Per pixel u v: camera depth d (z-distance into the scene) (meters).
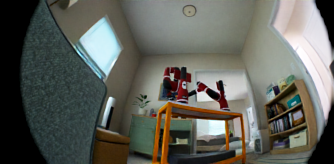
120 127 1.881
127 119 1.991
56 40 0.112
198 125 5.141
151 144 1.365
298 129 0.537
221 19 1.996
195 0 1.716
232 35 2.297
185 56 2.911
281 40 0.998
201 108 1.038
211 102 5.786
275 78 1.262
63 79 0.142
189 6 1.789
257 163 0.659
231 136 2.523
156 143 0.937
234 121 4.869
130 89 2.457
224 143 2.373
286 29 1.577
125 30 2.161
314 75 0.795
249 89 2.069
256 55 1.873
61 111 0.125
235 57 2.696
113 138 0.487
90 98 0.233
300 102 0.521
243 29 2.082
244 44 2.399
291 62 0.850
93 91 0.249
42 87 0.080
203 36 2.460
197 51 2.898
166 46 2.830
